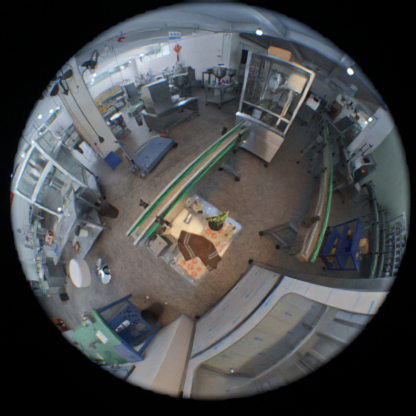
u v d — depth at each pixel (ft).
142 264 4.405
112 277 3.905
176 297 3.901
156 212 2.528
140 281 4.056
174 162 6.628
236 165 6.595
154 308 3.133
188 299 3.894
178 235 2.979
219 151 2.980
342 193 5.492
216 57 7.851
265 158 6.165
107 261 4.218
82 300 2.557
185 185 2.557
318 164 3.895
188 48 7.255
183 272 2.603
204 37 4.794
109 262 4.216
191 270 2.630
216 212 3.247
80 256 3.478
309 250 2.157
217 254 2.792
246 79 3.018
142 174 5.922
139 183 6.058
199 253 2.732
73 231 4.541
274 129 4.387
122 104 7.073
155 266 4.424
